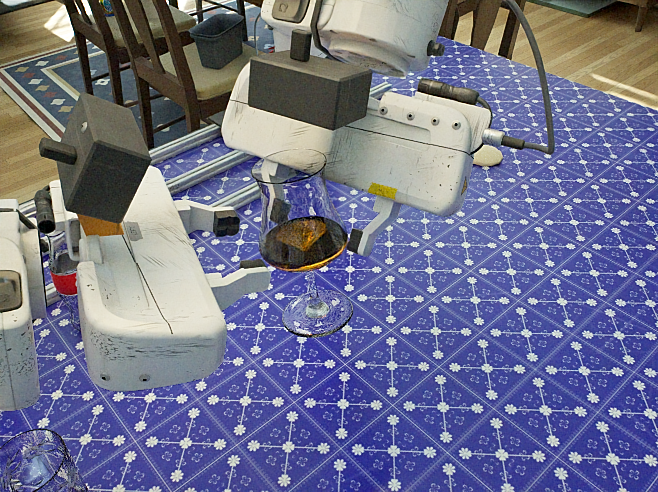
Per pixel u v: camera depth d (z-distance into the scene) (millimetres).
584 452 657
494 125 1200
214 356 341
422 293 851
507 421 689
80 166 320
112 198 332
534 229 949
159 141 2772
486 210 991
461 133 408
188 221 448
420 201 419
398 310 828
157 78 2193
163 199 432
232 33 2228
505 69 1393
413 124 421
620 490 623
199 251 939
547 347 769
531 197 1013
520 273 874
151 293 348
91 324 314
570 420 687
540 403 706
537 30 3620
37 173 2613
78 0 2496
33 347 310
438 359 761
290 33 470
